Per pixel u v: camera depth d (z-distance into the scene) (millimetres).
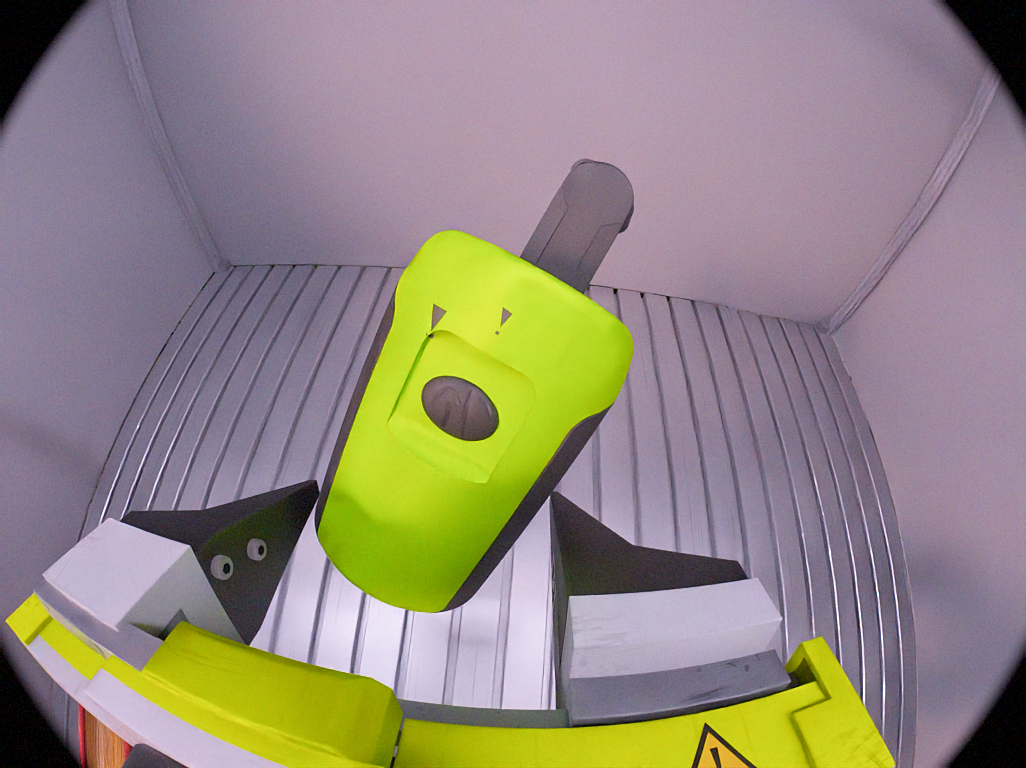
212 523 79
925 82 225
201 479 398
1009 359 238
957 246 316
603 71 354
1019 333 220
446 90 386
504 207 527
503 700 306
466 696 306
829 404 541
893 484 441
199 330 533
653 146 426
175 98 338
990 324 270
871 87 272
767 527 417
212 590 69
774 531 416
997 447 251
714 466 463
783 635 343
